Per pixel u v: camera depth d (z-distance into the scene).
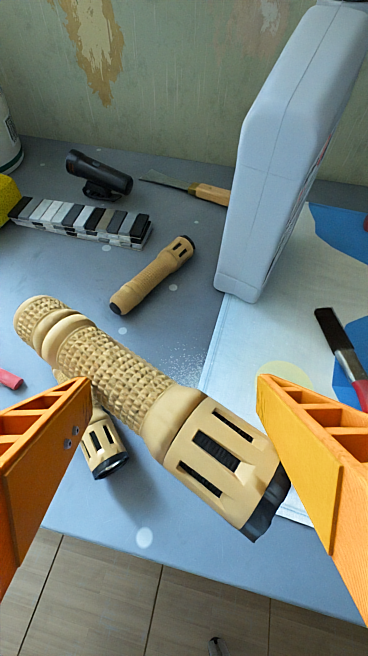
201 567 0.217
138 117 0.542
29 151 0.552
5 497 0.058
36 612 0.754
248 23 0.411
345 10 0.205
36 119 0.590
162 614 0.758
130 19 0.436
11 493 0.059
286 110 0.193
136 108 0.531
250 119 0.206
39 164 0.527
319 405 0.086
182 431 0.097
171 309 0.351
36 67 0.515
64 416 0.088
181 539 0.226
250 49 0.432
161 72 0.479
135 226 0.409
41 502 0.072
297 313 0.350
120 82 0.504
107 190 0.455
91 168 0.425
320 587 0.213
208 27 0.424
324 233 0.437
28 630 0.735
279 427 0.093
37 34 0.477
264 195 0.243
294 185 0.225
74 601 0.767
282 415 0.090
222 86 0.475
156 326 0.337
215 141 0.545
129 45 0.461
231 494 0.089
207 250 0.412
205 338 0.329
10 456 0.062
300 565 0.219
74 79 0.516
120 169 0.526
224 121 0.515
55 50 0.489
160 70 0.477
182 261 0.374
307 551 0.224
